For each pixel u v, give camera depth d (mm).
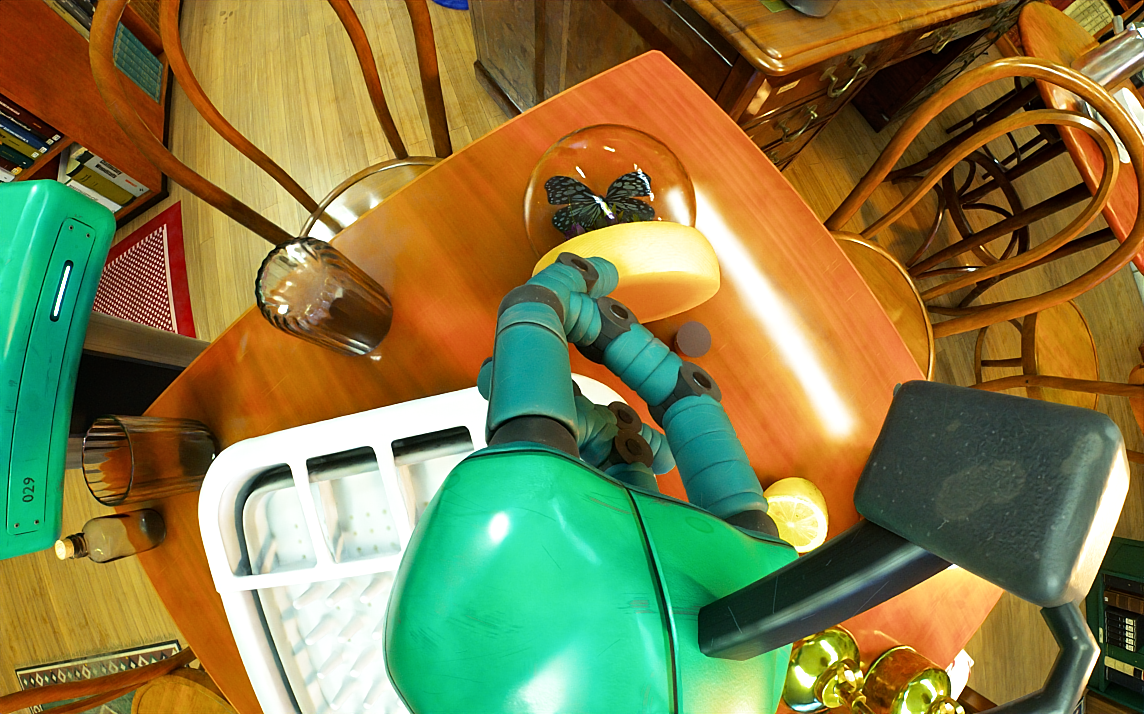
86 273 210
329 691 244
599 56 607
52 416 192
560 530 60
